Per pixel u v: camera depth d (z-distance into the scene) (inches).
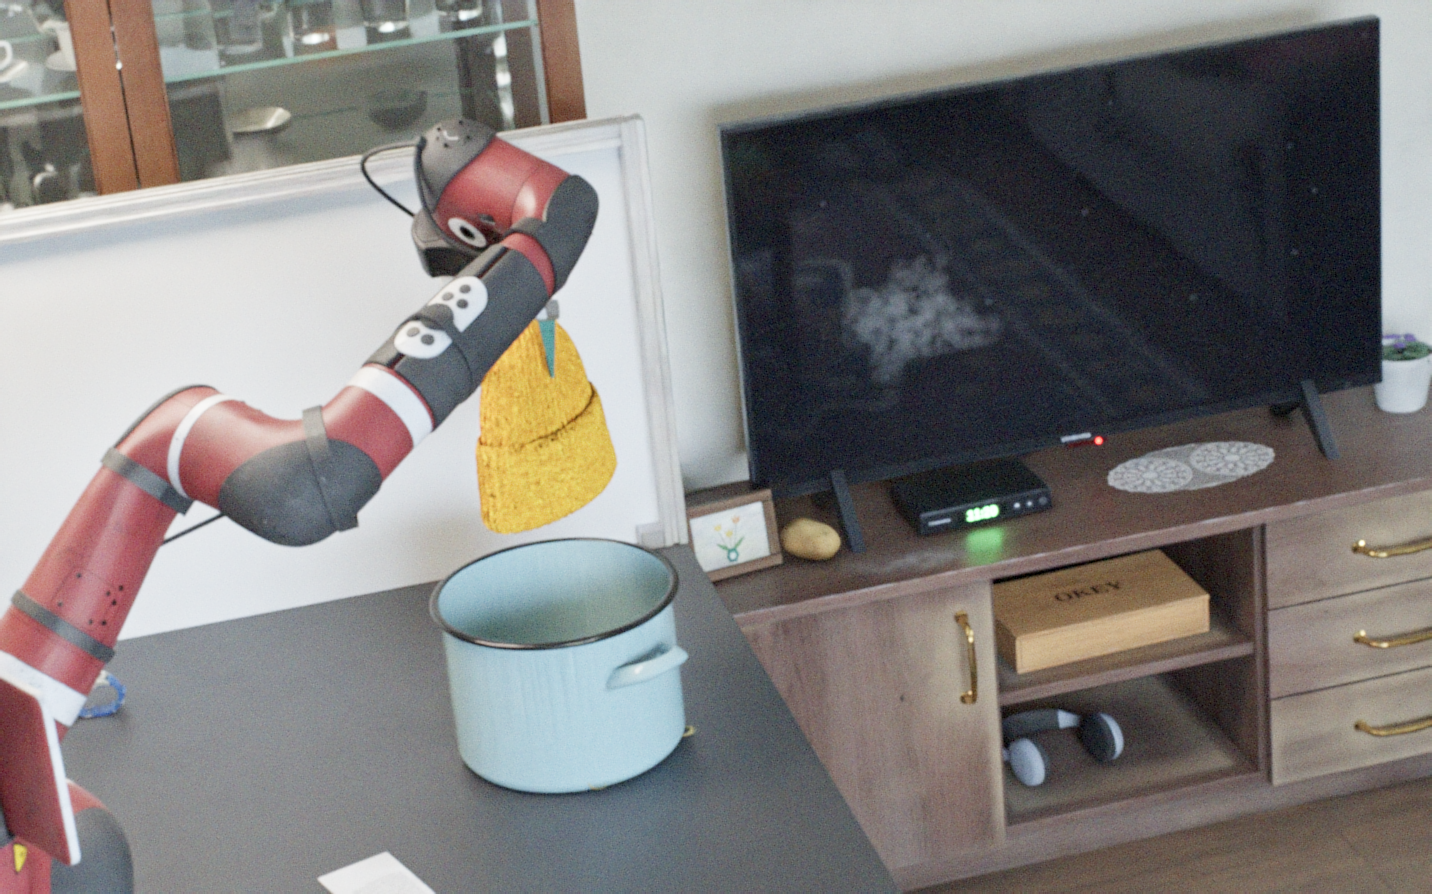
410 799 139.20
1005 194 174.24
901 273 174.33
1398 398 186.63
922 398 177.50
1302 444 184.13
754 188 170.21
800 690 173.47
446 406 116.97
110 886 108.67
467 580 142.93
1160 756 187.14
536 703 136.38
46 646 114.83
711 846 133.24
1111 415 181.07
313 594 158.19
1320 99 177.19
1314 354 183.12
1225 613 185.08
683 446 185.43
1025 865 183.08
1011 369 178.30
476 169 122.47
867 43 179.24
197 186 148.59
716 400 184.90
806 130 169.77
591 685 136.23
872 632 173.32
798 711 173.92
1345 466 180.82
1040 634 179.78
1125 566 186.51
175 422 115.99
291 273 151.75
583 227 121.40
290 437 114.35
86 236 148.59
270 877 134.08
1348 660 182.25
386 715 146.67
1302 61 176.03
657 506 160.98
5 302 148.79
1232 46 174.60
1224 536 182.91
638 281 155.07
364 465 114.41
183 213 148.12
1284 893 177.96
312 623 156.32
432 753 142.90
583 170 153.50
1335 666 182.17
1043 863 183.11
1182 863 181.80
